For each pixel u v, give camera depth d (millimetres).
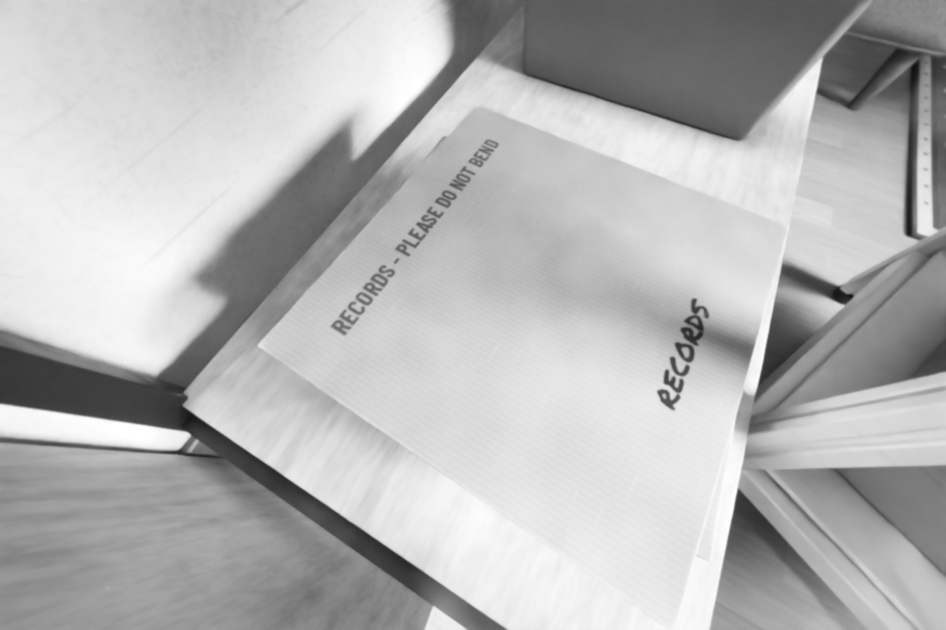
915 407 211
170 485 344
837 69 899
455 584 278
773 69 400
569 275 287
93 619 178
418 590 291
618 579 201
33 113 226
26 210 241
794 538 370
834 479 367
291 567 327
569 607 271
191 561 259
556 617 268
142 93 269
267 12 322
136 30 251
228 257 392
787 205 435
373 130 514
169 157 302
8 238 239
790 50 380
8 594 167
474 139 356
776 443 318
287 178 417
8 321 256
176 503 320
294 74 370
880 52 927
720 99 450
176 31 271
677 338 263
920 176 735
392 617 343
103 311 307
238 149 351
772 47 385
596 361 256
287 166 410
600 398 245
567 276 287
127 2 242
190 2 271
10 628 154
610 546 208
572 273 288
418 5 488
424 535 292
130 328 332
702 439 233
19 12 205
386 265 293
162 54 269
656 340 263
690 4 388
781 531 382
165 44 268
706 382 249
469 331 267
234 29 305
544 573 280
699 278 285
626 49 453
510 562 284
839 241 675
